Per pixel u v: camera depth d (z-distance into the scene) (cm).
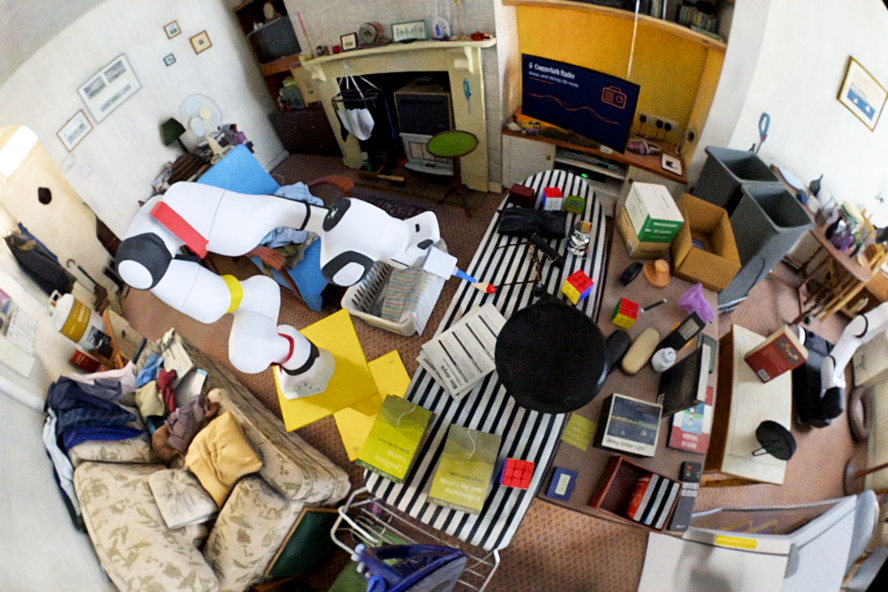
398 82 220.0
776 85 64.0
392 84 224.1
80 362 110.0
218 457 77.7
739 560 26.0
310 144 284.3
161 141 180.0
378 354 158.0
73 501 34.4
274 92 263.1
